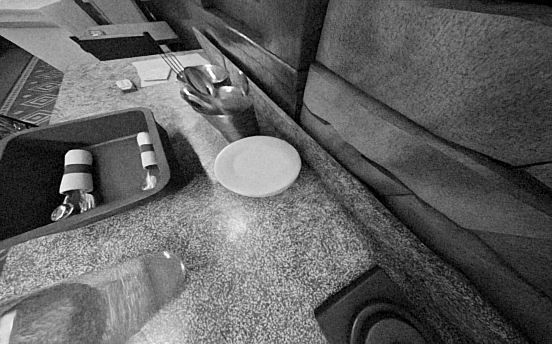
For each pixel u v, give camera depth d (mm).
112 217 238
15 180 216
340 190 238
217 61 508
